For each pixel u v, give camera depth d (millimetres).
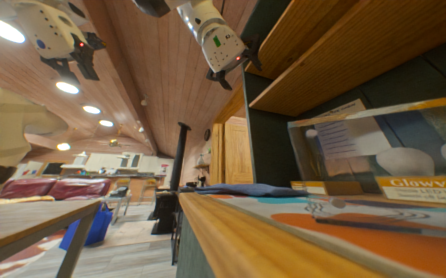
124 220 2509
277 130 507
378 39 262
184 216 277
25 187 2458
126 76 1993
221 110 1668
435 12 220
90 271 1110
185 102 2163
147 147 7640
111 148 7027
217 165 1675
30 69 3042
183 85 1825
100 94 3509
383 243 60
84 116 5192
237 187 249
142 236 1792
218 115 1759
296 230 75
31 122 379
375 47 278
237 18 952
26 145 369
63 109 4477
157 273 1089
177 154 2627
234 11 926
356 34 253
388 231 74
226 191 261
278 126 519
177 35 1246
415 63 298
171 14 1110
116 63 1658
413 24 237
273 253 57
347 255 53
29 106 361
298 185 351
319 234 70
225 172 1633
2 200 2124
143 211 3233
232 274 54
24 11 260
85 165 6097
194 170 2875
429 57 282
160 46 1430
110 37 1446
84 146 6680
